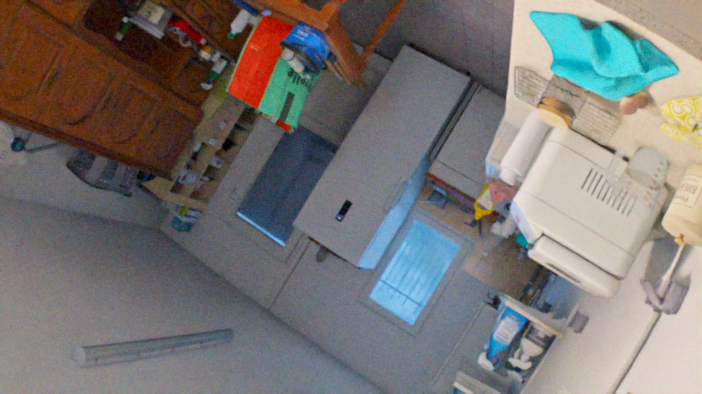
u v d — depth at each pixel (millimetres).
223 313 3945
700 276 1037
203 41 3509
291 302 4727
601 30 768
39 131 2709
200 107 4160
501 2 2671
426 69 4043
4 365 1653
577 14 778
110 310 2760
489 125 3999
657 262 1438
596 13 741
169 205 4471
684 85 756
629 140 1107
